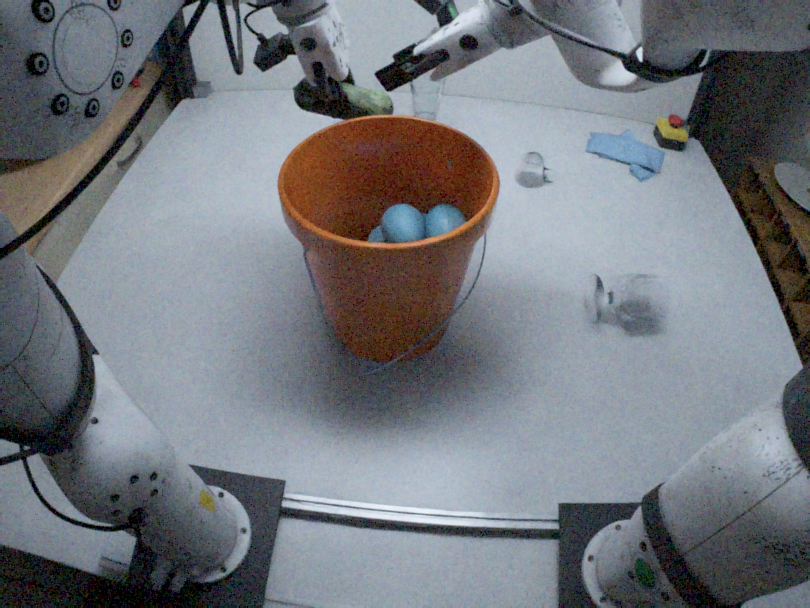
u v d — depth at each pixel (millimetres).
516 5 454
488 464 659
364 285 585
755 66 1439
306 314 809
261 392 722
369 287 587
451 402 717
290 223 560
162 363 747
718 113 1629
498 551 586
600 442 675
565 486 637
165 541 422
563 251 904
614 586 487
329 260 571
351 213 765
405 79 594
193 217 953
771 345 776
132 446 327
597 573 525
